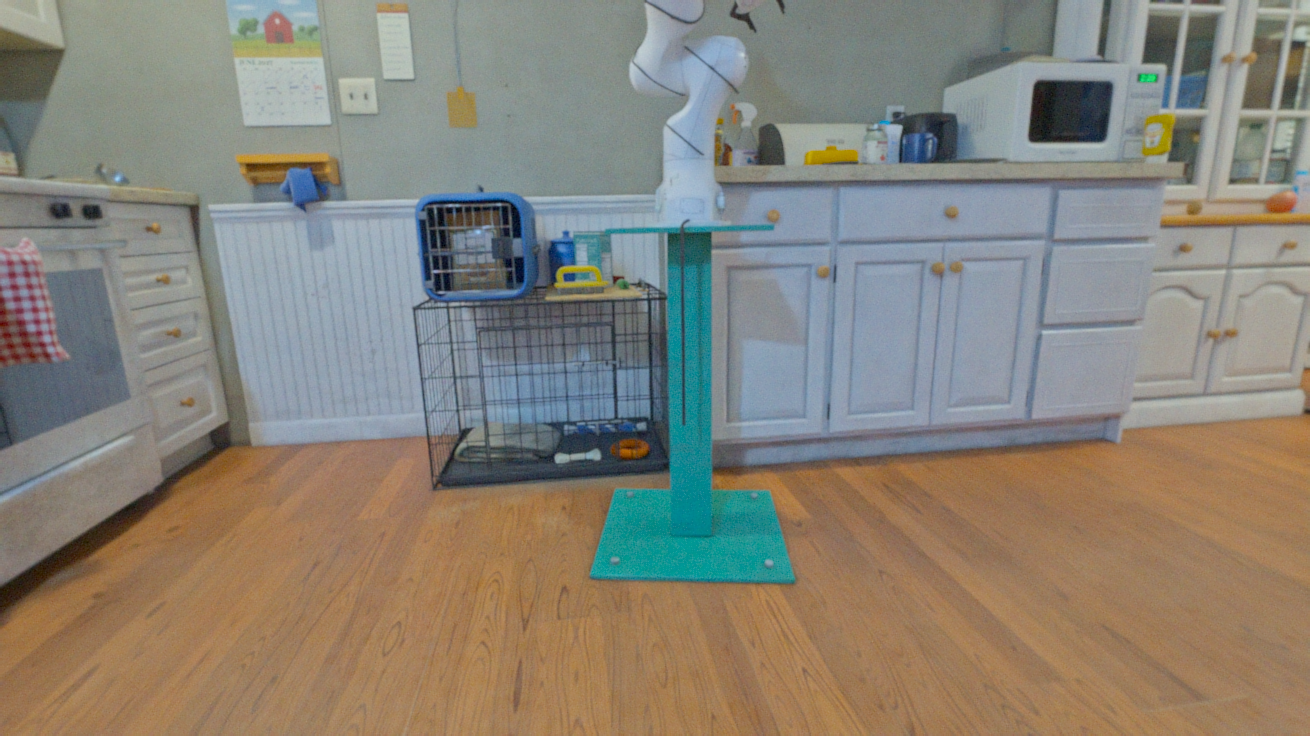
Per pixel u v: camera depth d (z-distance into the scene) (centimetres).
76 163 196.3
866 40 219.8
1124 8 198.2
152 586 133.9
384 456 209.6
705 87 123.5
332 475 194.1
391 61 201.2
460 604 125.4
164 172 200.3
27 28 174.7
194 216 204.4
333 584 133.5
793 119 222.8
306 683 104.0
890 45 221.3
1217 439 204.8
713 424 180.0
